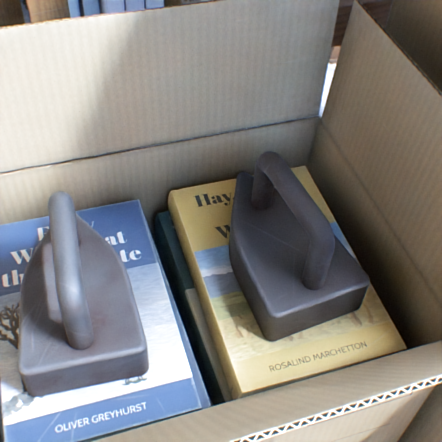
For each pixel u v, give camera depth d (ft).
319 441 1.813
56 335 1.522
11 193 1.929
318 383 1.329
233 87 1.905
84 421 1.526
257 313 1.693
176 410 1.555
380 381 1.142
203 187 2.064
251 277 1.672
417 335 1.783
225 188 2.066
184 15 1.683
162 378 1.610
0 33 1.557
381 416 1.819
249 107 1.981
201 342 1.841
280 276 1.669
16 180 1.898
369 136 1.824
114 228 1.932
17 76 1.655
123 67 1.737
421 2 1.720
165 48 1.736
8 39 1.575
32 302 1.580
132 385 1.593
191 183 2.155
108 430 1.514
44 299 1.588
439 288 1.624
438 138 1.527
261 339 1.698
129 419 1.534
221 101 1.929
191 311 1.899
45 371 1.469
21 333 1.523
